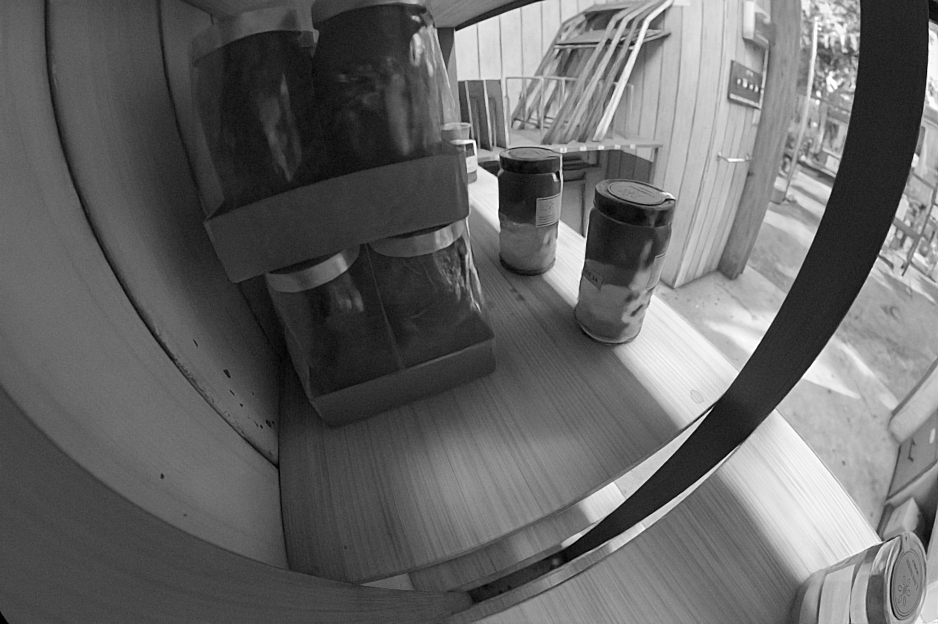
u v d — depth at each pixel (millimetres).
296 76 118
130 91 79
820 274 122
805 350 139
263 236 139
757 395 182
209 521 93
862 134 71
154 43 88
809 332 135
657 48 1206
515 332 299
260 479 161
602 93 1175
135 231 97
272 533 141
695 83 1112
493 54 1293
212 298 174
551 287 349
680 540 140
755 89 1028
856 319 1323
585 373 256
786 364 155
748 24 784
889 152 58
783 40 826
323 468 195
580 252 404
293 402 240
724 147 1214
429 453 208
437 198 167
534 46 1327
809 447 160
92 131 56
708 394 224
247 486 142
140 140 97
